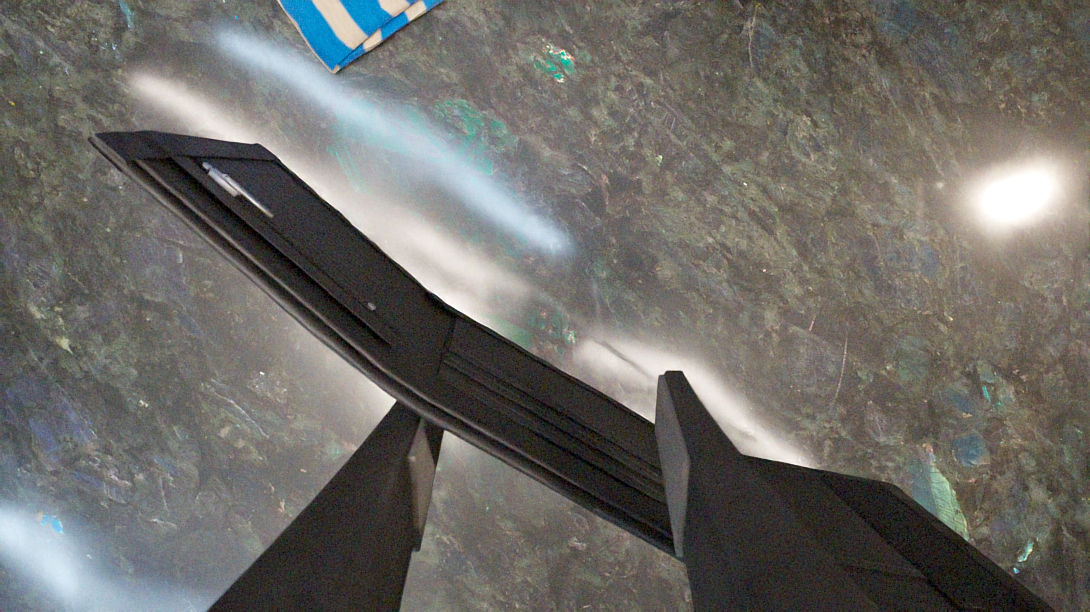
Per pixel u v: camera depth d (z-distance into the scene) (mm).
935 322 422
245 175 178
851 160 417
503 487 425
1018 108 417
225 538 425
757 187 418
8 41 411
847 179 418
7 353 419
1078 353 424
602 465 164
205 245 417
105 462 423
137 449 422
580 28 413
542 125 415
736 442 425
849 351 423
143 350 420
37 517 424
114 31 411
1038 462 427
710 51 414
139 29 411
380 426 142
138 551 425
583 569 428
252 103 413
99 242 417
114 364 420
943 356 423
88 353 420
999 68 416
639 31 413
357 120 414
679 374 165
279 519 425
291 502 425
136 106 413
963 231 420
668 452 150
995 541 429
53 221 416
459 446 424
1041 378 424
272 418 422
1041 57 415
